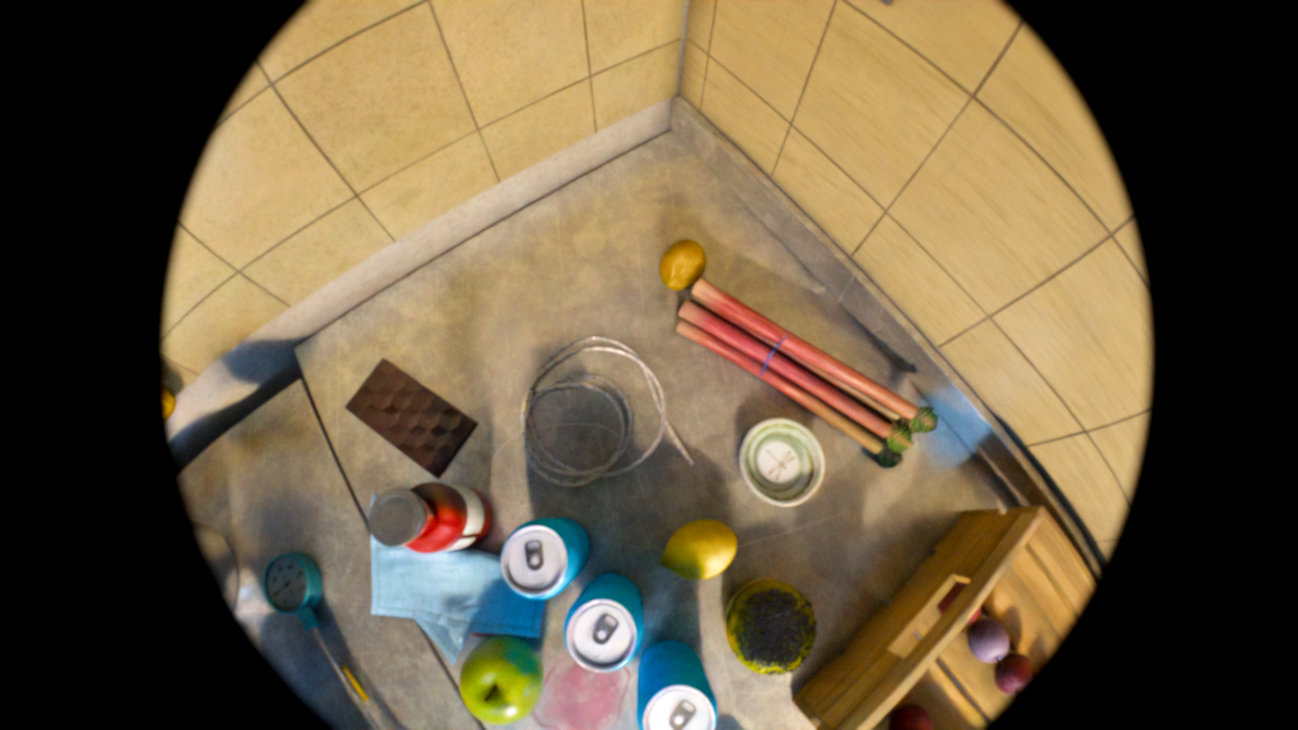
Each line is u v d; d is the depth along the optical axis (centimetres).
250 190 34.2
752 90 49.6
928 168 37.2
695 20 49.7
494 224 60.2
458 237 57.7
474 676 35.4
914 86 33.6
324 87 32.2
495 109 45.5
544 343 53.7
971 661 41.3
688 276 52.1
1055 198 28.9
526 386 51.7
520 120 48.7
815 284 57.9
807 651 39.5
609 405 51.2
